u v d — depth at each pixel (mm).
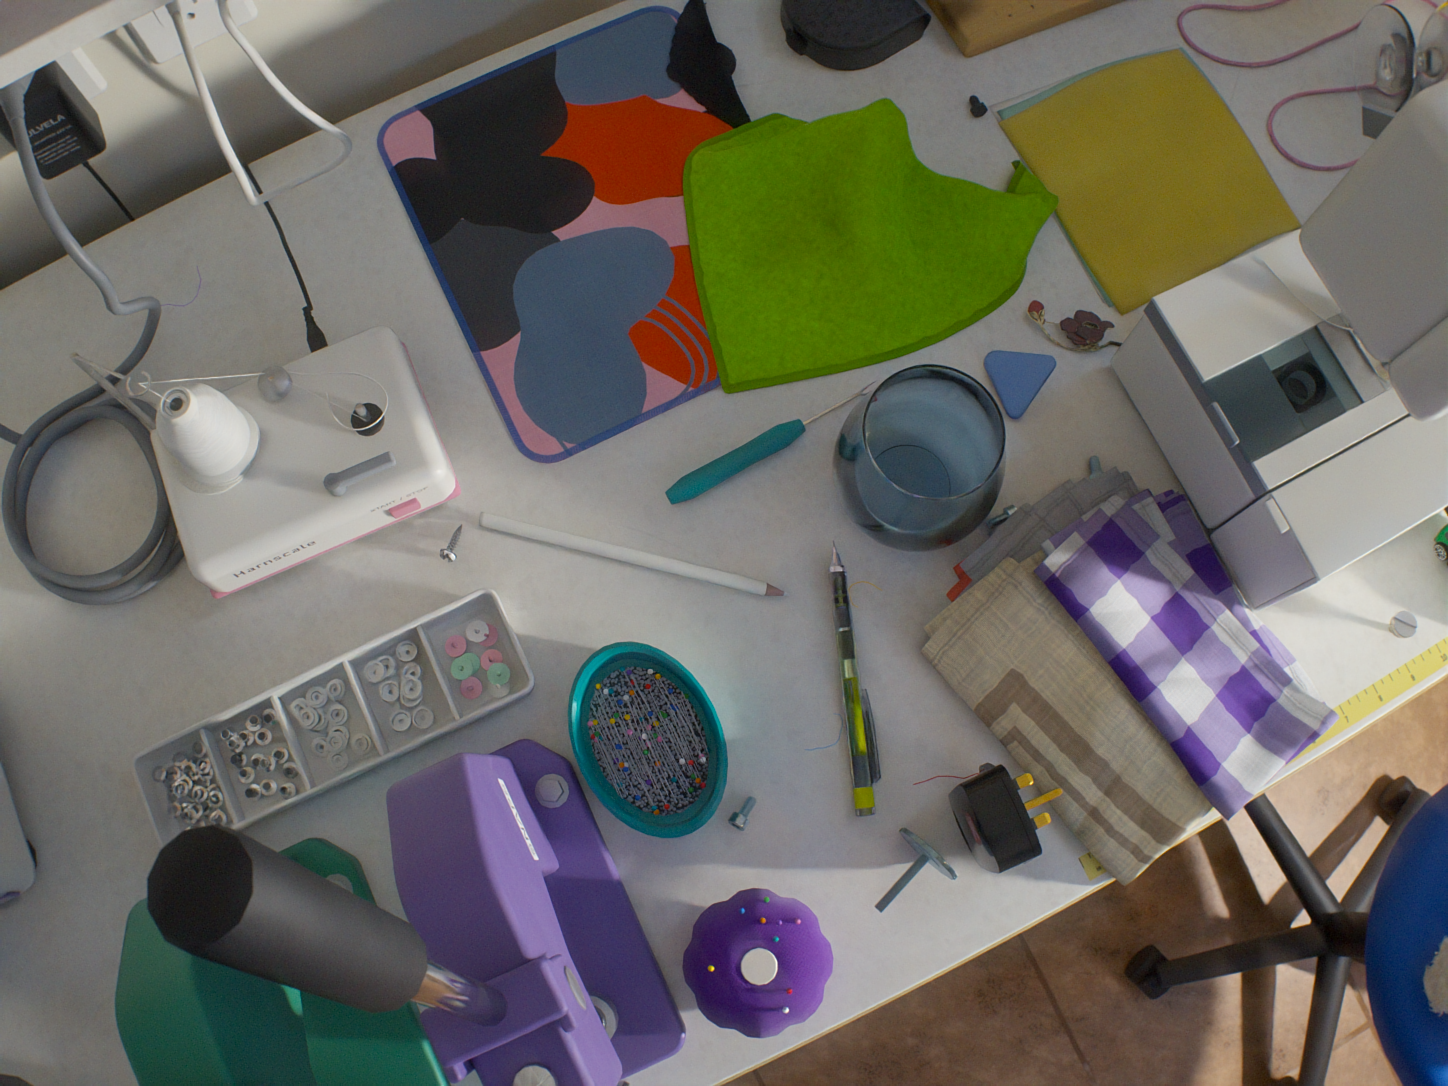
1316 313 595
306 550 636
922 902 615
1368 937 874
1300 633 646
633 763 615
